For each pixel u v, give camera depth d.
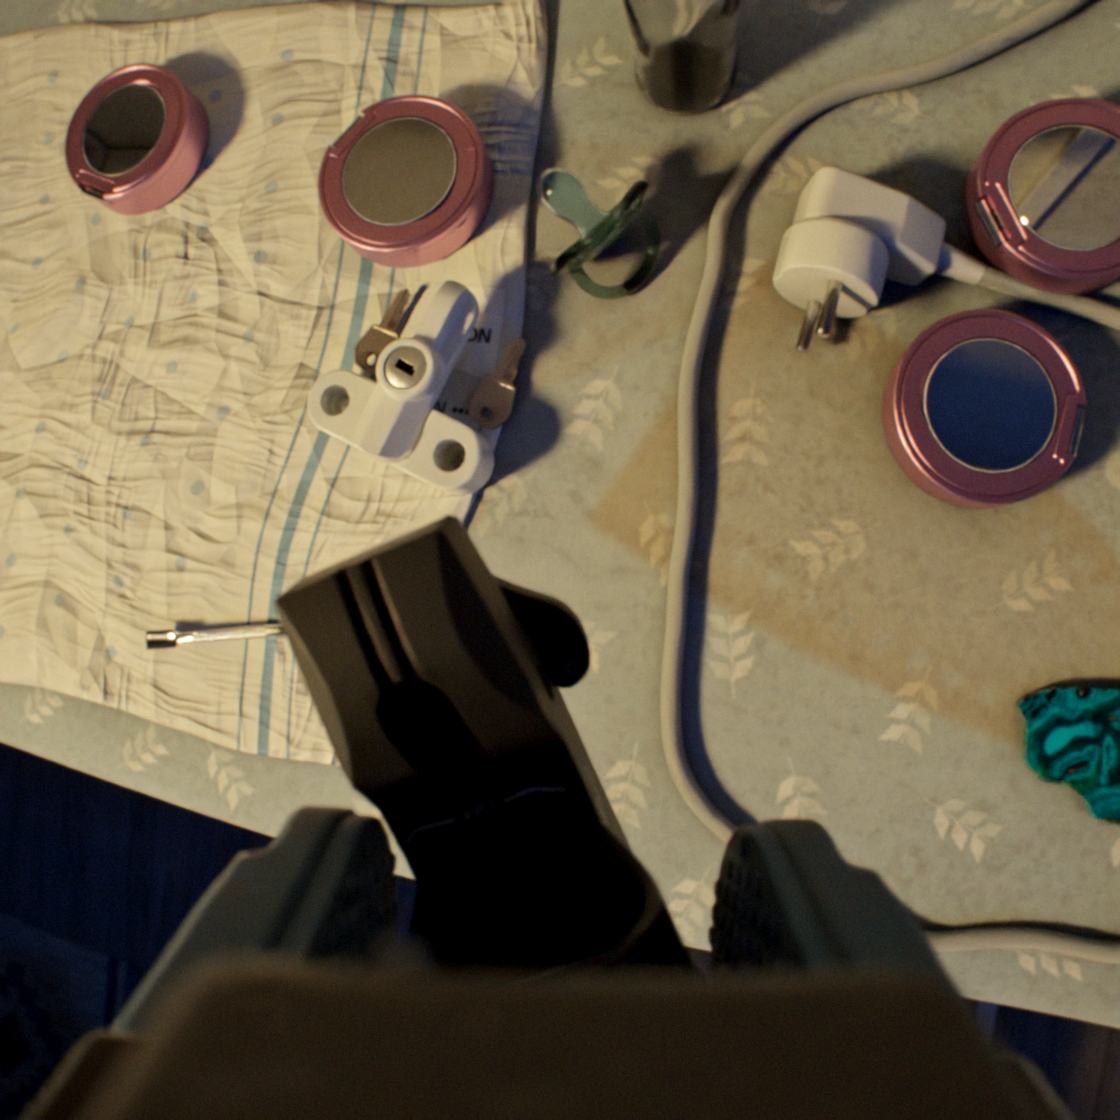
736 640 0.266
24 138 0.333
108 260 0.320
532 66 0.282
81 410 0.321
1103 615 0.241
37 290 0.328
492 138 0.284
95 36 0.325
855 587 0.259
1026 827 0.245
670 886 0.269
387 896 0.098
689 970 0.082
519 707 0.089
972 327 0.235
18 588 0.326
